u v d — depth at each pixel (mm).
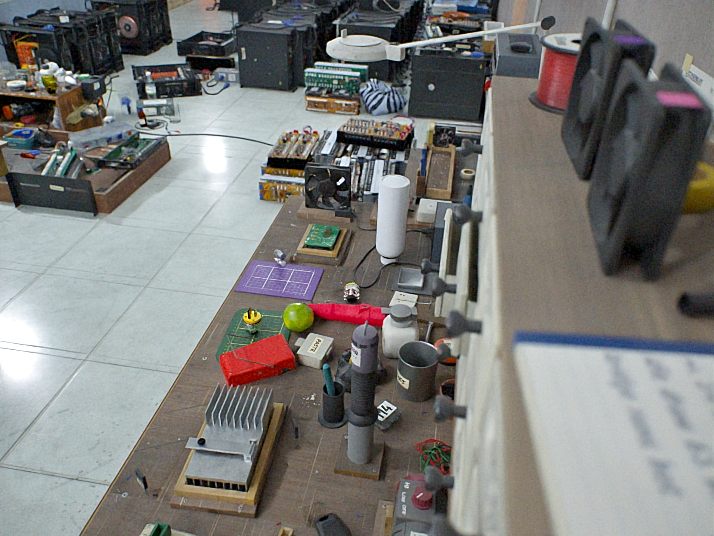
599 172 392
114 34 5389
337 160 3410
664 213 309
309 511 904
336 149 3553
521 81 657
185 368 1155
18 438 1989
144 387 2196
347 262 1486
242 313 1298
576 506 204
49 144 3900
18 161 3732
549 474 215
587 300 317
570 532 195
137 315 2548
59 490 1828
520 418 246
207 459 921
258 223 3243
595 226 378
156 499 914
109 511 896
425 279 1425
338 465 960
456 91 4550
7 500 1796
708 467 219
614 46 391
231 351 1142
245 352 1140
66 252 2945
